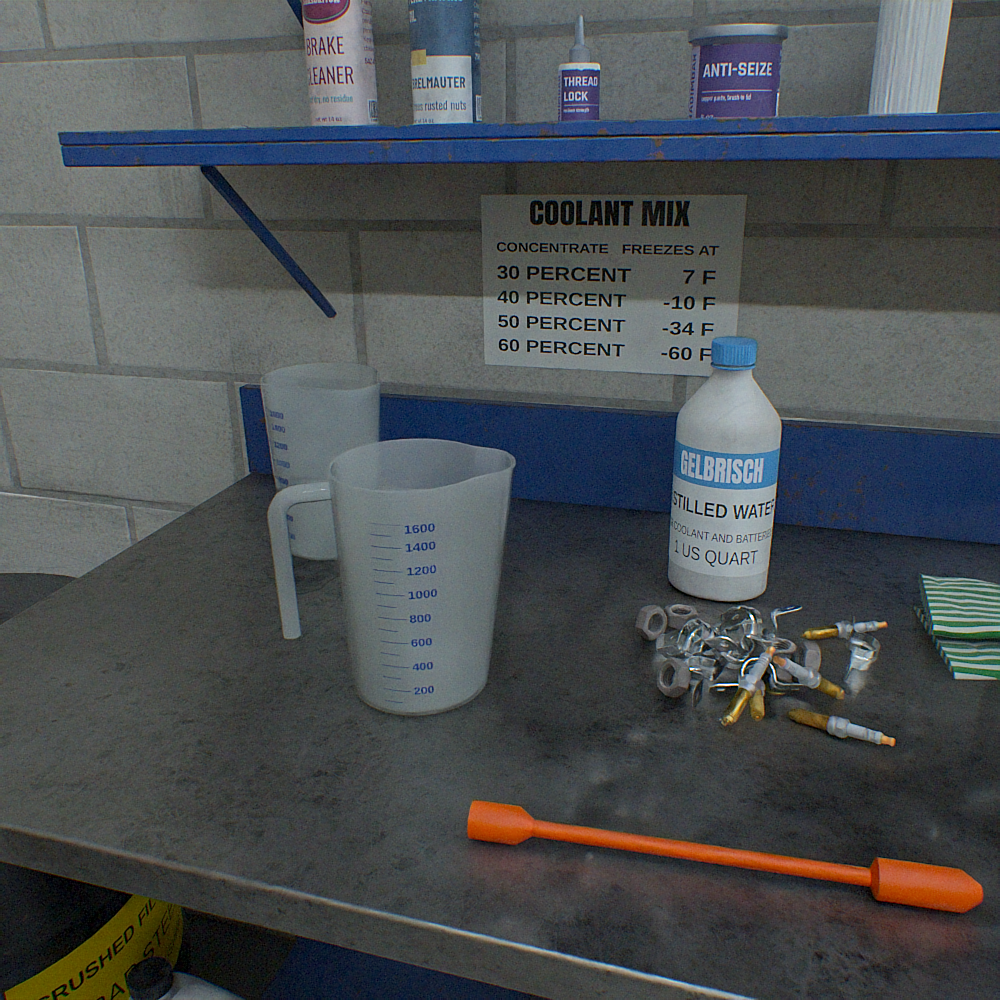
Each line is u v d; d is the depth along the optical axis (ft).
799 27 3.031
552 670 2.555
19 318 4.375
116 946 3.652
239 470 4.312
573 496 3.706
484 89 3.391
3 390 4.554
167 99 3.771
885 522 3.377
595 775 2.130
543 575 3.114
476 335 3.730
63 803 2.066
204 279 4.011
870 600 2.912
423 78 2.823
